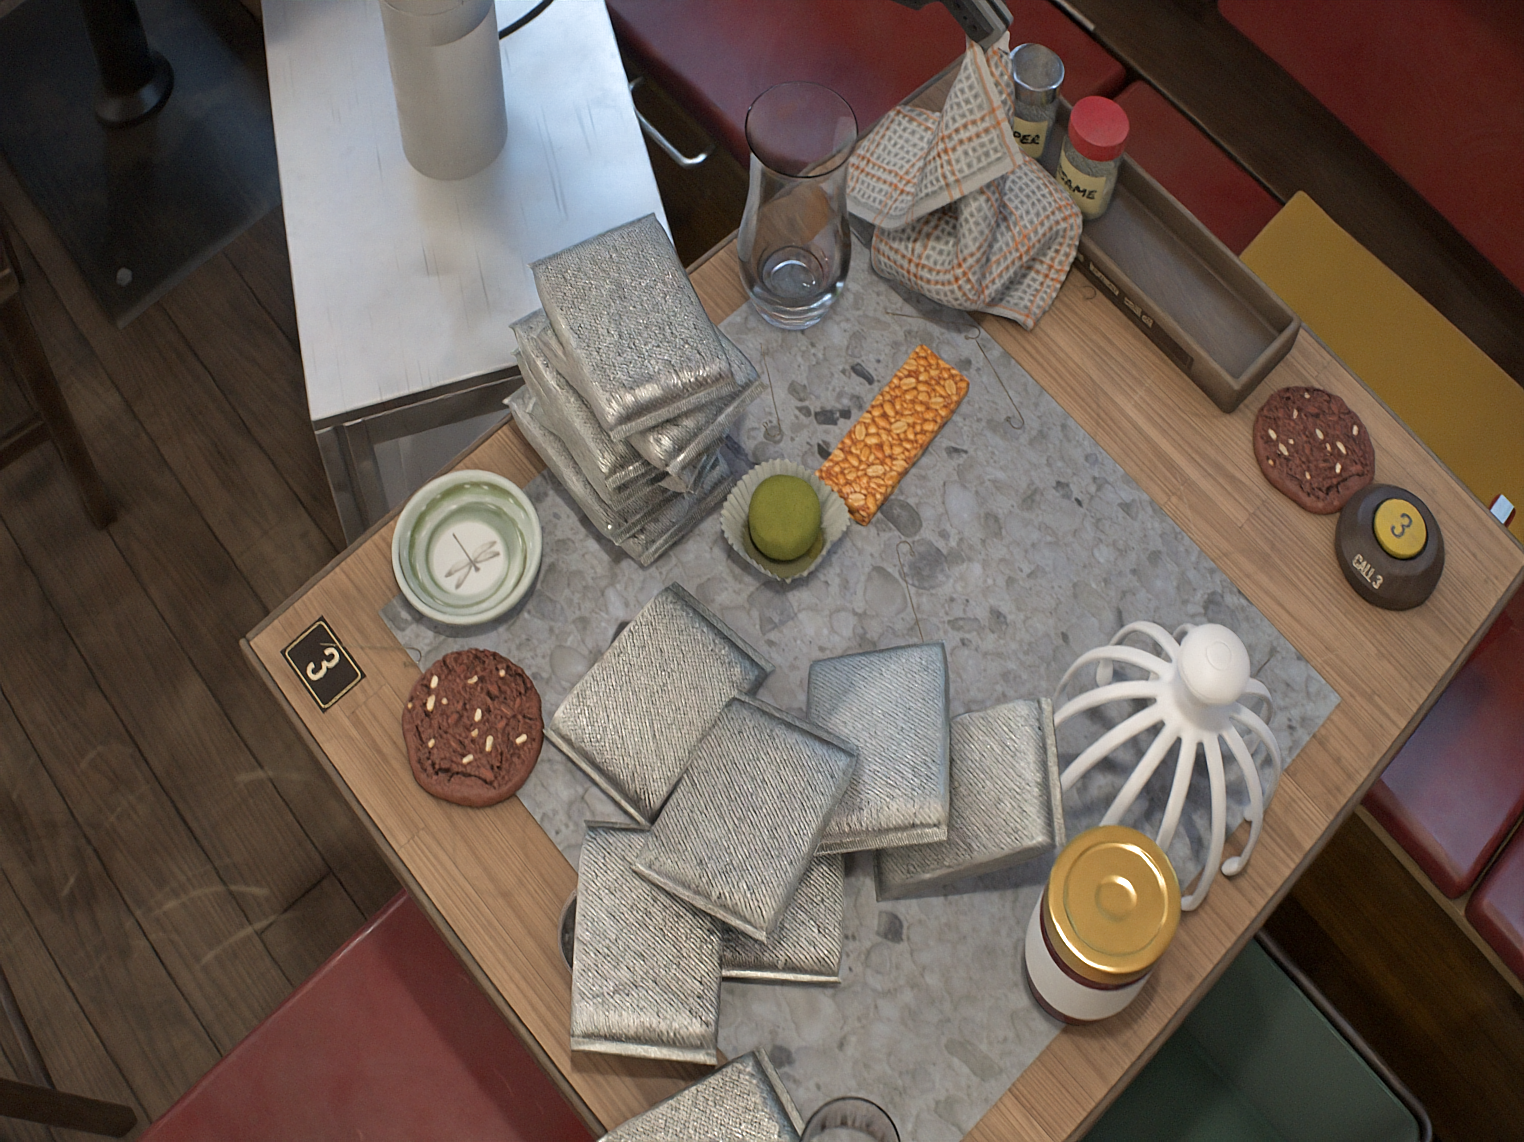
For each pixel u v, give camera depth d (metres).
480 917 0.990
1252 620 1.091
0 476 1.919
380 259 1.366
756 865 0.936
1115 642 1.022
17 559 1.871
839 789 0.967
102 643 1.830
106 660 1.821
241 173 2.111
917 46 1.667
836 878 0.987
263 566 1.880
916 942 0.992
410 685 1.053
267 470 1.934
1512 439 1.433
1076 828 1.026
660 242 1.024
